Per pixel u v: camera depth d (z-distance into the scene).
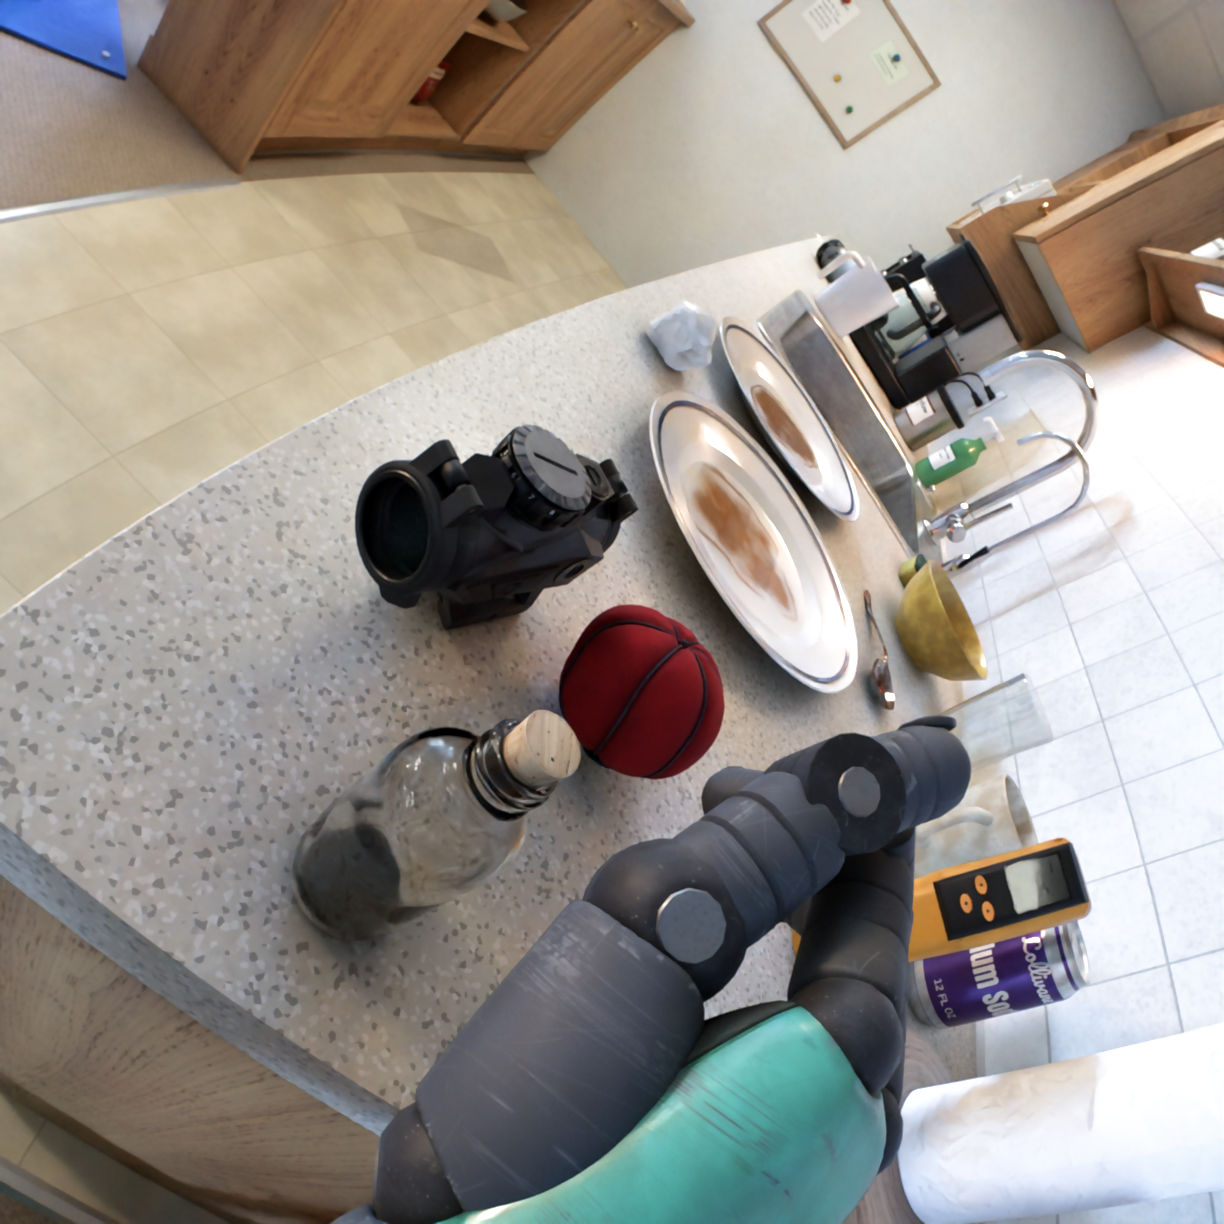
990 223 1.604
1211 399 1.019
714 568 0.433
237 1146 0.326
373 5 1.013
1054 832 0.691
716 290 0.712
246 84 1.055
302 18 0.959
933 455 1.363
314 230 1.381
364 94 1.281
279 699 0.200
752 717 0.442
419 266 1.682
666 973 0.114
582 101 2.137
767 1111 0.110
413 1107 0.111
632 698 0.263
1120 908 0.588
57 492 0.827
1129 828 0.632
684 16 1.869
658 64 2.096
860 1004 0.125
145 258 0.994
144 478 0.954
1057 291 1.466
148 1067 0.255
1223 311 0.983
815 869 0.133
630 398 0.449
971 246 1.201
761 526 0.545
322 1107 0.217
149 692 0.166
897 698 0.701
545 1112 0.101
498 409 0.328
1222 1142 0.284
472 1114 0.101
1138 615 0.807
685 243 2.639
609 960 0.112
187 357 1.051
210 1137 0.333
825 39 1.946
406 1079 0.200
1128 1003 0.529
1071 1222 0.451
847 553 0.732
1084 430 1.002
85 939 0.166
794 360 1.208
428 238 1.749
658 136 2.314
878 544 0.861
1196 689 0.677
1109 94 1.883
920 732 0.150
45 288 0.826
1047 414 1.406
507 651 0.288
